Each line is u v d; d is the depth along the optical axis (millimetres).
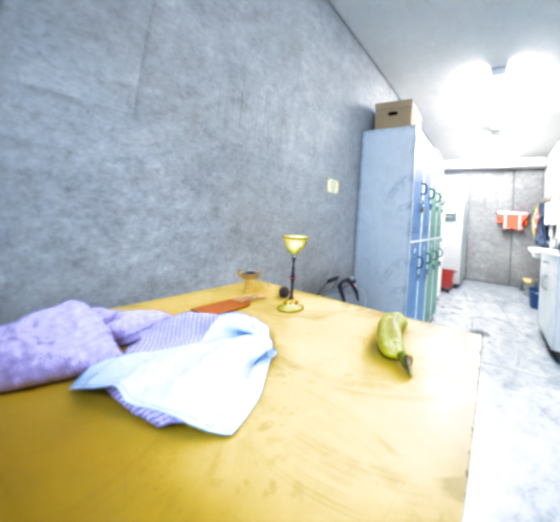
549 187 4046
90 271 633
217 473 165
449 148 4321
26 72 503
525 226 4576
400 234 1779
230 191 1002
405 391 273
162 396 212
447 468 182
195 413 201
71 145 588
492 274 4786
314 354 338
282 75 1214
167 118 785
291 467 176
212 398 219
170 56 777
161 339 324
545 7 1395
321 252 1570
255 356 290
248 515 141
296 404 242
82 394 219
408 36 1763
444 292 3931
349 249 1881
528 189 4589
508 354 2047
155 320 337
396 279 1771
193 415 199
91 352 246
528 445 1139
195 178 876
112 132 662
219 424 202
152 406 200
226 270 1000
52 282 567
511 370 1805
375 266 1854
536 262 4456
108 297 669
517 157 4495
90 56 604
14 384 201
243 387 255
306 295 596
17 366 206
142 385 220
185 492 149
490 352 2071
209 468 168
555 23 1502
